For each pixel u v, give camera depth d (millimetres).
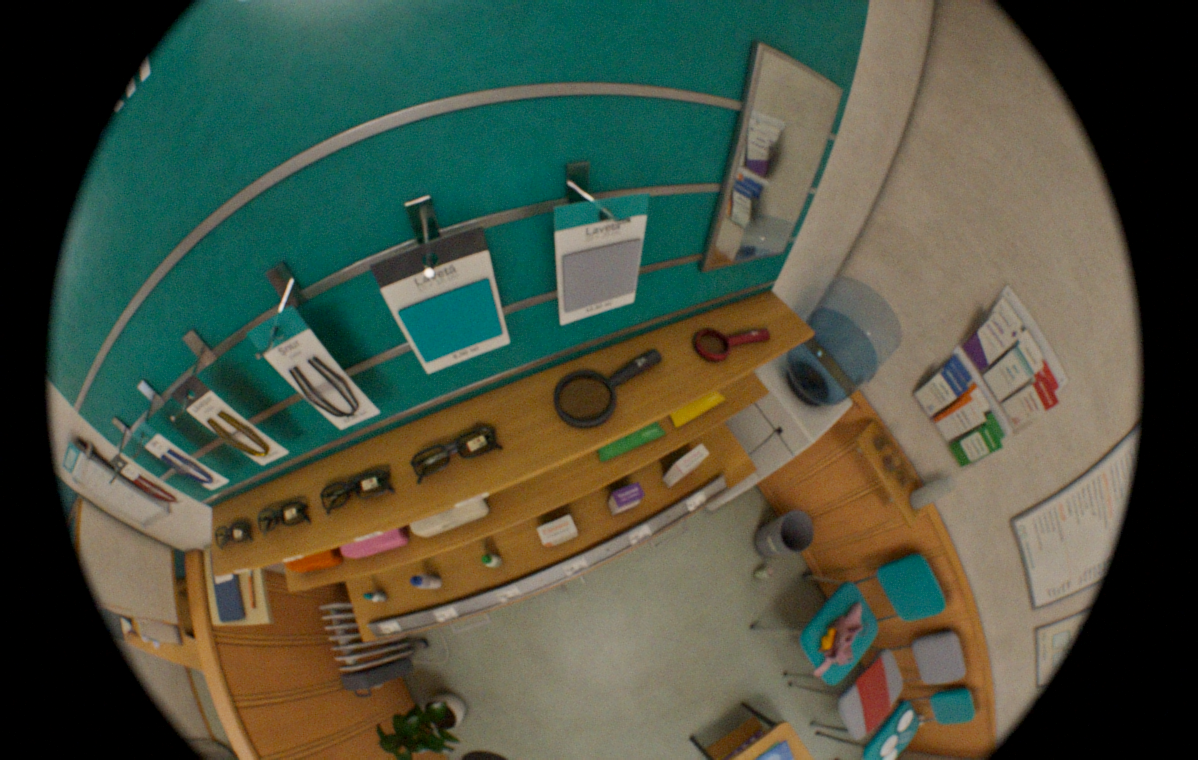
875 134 385
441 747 507
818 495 1241
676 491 895
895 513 811
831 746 542
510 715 898
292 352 192
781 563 1391
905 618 626
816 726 692
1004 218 226
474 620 1205
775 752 483
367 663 657
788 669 996
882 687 519
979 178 251
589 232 268
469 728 810
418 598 659
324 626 713
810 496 1296
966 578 415
